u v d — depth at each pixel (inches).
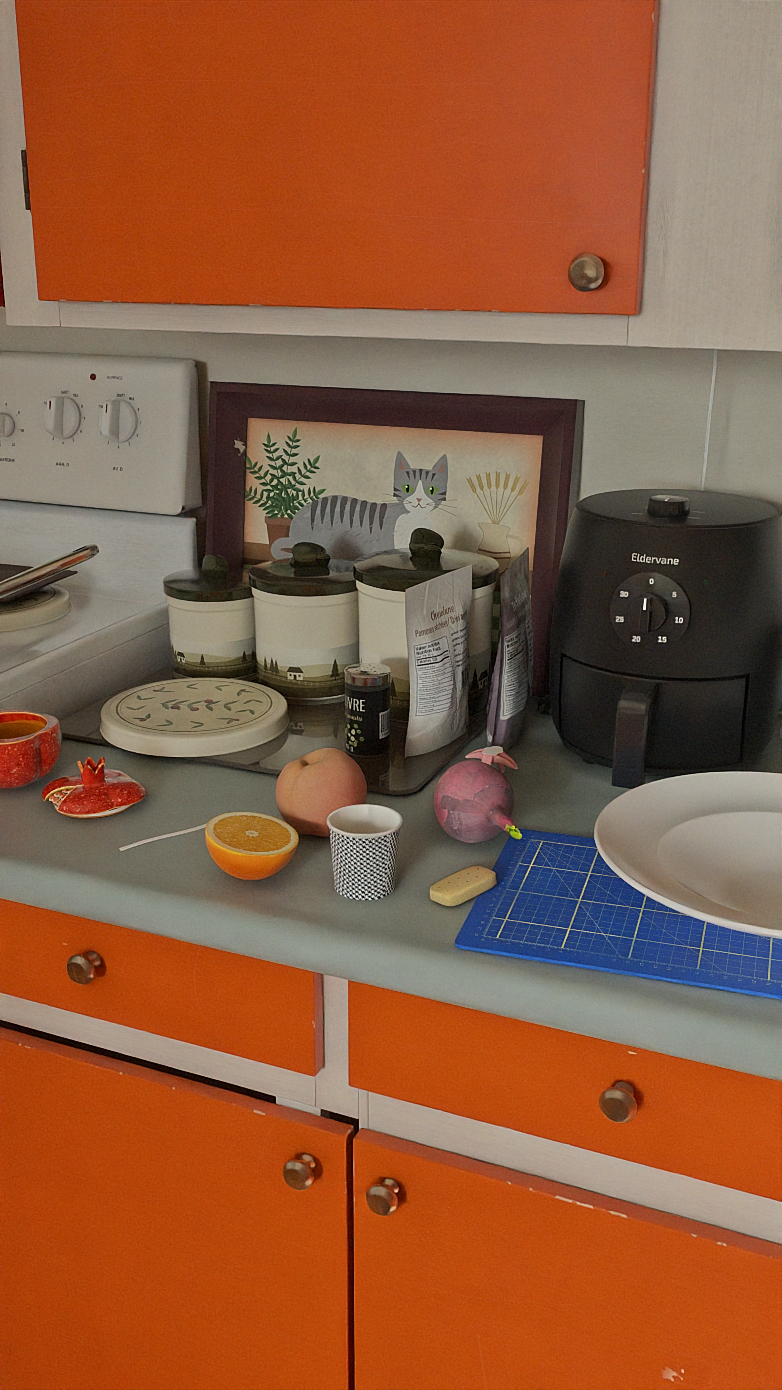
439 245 42.40
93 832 46.96
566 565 51.46
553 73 39.49
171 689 58.48
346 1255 45.57
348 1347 46.92
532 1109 40.61
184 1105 46.49
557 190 40.44
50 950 46.85
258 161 43.99
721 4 37.85
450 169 41.55
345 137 42.58
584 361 58.29
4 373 67.95
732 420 56.53
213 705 56.48
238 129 43.94
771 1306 39.28
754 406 56.00
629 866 40.52
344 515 64.00
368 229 43.18
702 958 38.57
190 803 49.42
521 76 39.88
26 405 67.65
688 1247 39.83
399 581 54.46
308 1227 45.85
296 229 44.17
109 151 46.05
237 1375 49.56
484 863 44.74
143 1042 47.43
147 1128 47.57
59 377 66.67
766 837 44.33
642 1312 41.23
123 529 67.60
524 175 40.70
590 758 52.13
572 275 40.01
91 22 44.89
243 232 44.96
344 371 62.96
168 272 46.53
